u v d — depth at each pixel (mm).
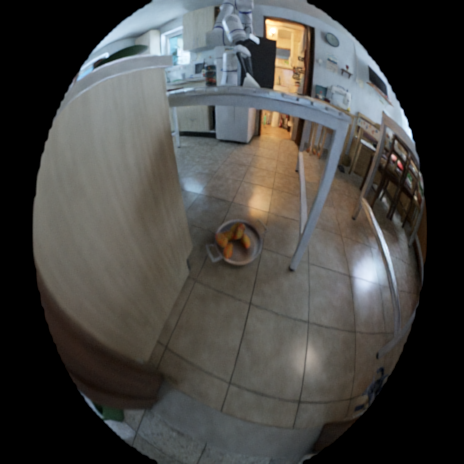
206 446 331
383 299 663
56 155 129
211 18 1347
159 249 550
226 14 591
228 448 327
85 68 861
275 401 460
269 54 745
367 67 962
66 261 197
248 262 844
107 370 220
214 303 748
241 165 1746
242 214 1184
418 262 699
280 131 2943
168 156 494
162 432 343
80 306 235
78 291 232
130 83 260
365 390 327
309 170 1756
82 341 167
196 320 690
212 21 1392
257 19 1378
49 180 124
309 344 601
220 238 906
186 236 744
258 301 755
